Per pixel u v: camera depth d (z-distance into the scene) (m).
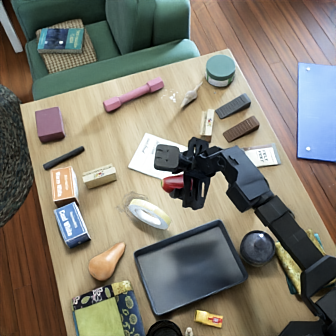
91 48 1.906
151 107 1.420
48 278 1.900
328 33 2.551
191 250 1.182
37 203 2.074
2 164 2.177
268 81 2.391
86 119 1.403
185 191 0.863
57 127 1.340
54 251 1.194
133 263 1.173
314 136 2.198
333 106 2.284
